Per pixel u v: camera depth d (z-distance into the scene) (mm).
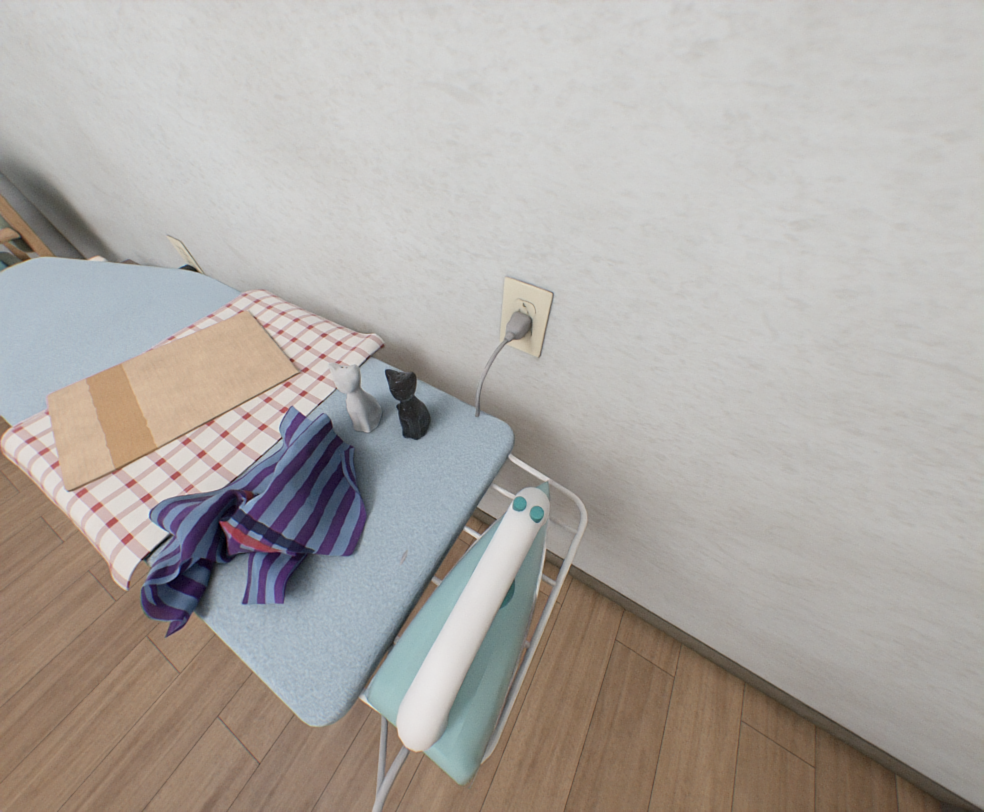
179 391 506
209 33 430
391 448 459
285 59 400
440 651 225
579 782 874
